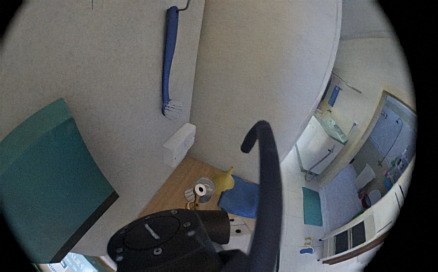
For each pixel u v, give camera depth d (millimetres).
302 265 416
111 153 184
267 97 352
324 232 658
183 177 489
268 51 282
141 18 132
